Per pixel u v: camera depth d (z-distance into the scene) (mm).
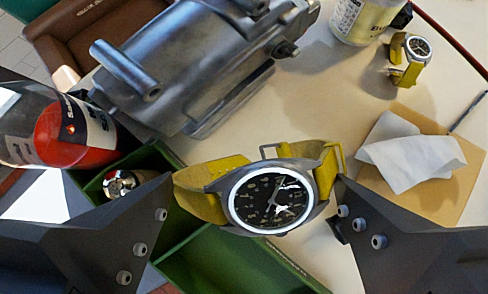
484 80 296
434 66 302
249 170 97
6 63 645
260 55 217
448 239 51
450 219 282
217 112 249
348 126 302
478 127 290
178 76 187
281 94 311
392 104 301
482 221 278
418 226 72
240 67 208
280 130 307
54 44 486
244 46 199
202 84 201
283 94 311
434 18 309
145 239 99
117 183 218
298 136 305
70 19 490
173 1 493
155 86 165
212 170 161
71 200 1080
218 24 182
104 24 544
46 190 1094
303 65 313
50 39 483
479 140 289
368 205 91
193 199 113
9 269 55
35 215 1087
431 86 300
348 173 297
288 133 306
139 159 283
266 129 308
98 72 189
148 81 164
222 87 217
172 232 298
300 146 154
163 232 299
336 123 304
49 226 53
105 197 270
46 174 1101
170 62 182
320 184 105
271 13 186
